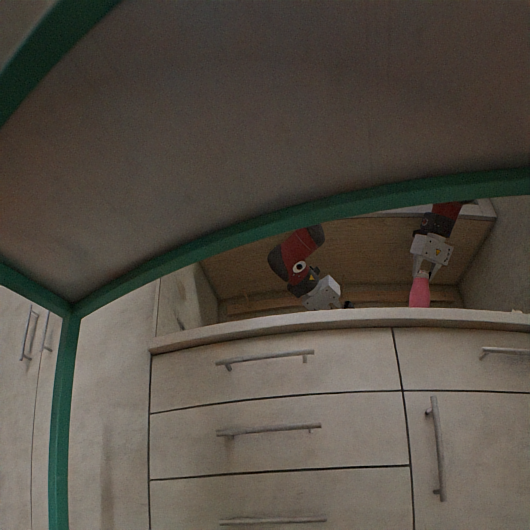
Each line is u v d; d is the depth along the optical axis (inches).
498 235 25.46
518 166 7.48
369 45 4.63
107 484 25.94
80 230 11.87
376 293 40.71
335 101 6.53
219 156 8.95
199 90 6.16
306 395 22.83
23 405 28.67
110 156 8.23
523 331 18.73
